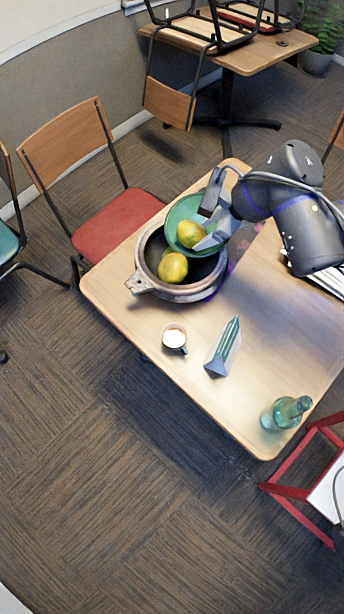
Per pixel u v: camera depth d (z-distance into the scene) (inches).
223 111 84.90
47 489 56.36
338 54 107.35
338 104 98.26
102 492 56.48
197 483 57.28
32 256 74.66
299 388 34.30
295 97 98.45
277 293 38.40
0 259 53.33
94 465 58.26
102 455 58.96
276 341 36.23
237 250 40.38
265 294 38.34
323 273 37.65
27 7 43.80
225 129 86.89
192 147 87.80
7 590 47.04
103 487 56.82
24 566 50.49
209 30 59.07
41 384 63.73
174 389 63.67
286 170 22.49
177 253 34.29
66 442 59.70
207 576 50.95
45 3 45.77
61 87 65.12
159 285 34.16
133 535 53.72
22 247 55.97
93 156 86.62
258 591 49.61
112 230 54.58
